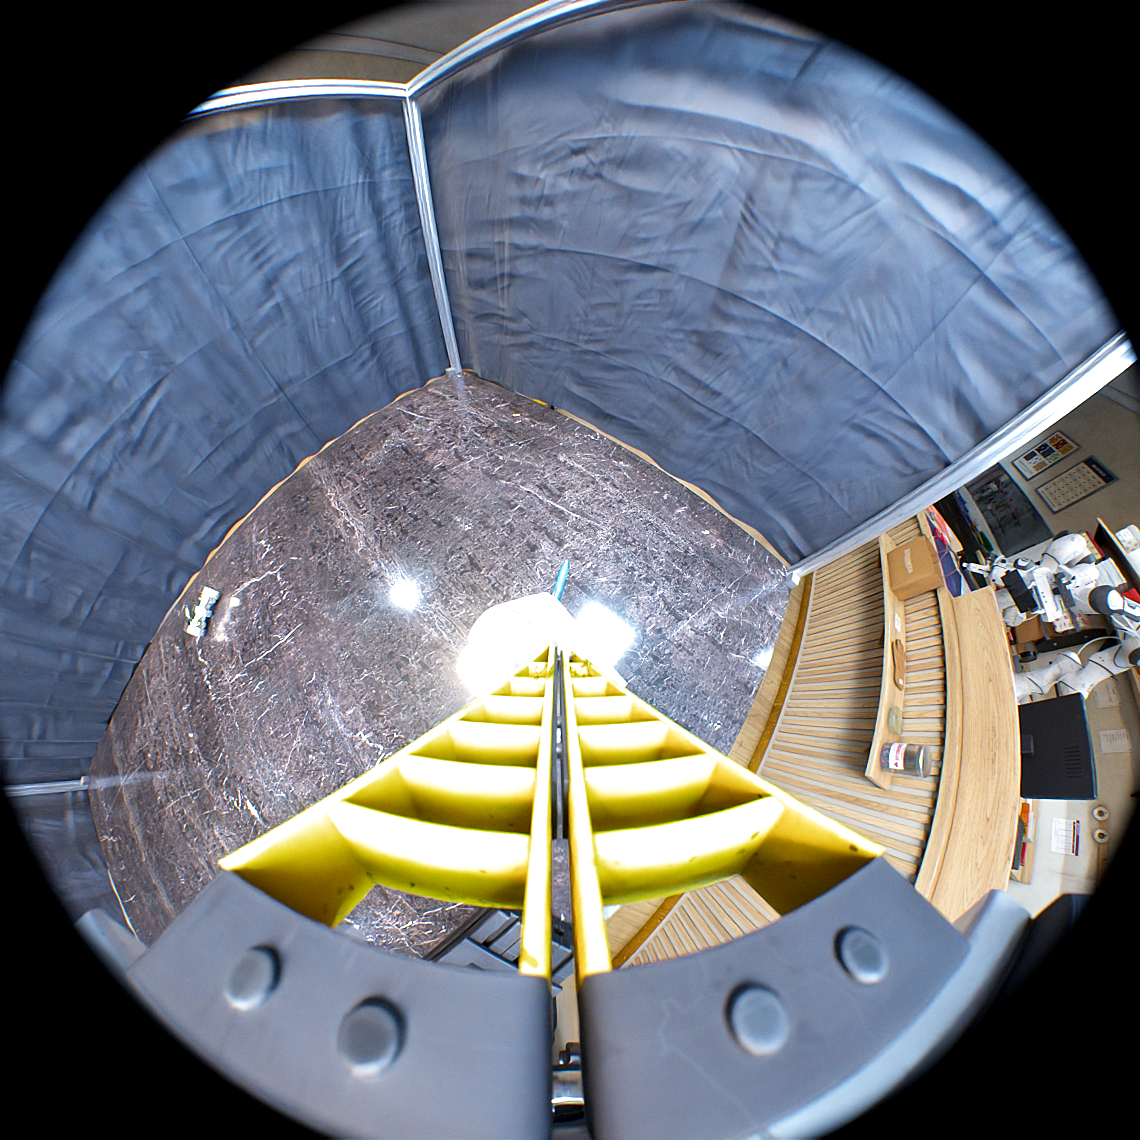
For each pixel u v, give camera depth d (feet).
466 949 0.367
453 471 1.244
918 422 0.403
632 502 1.264
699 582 1.123
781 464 0.915
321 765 0.649
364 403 1.337
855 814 1.339
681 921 1.851
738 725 0.883
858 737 1.885
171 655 0.597
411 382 1.517
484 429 1.400
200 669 0.637
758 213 0.280
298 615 0.860
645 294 0.712
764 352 0.638
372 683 0.813
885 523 0.650
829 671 2.925
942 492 0.407
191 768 0.432
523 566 1.067
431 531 1.091
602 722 0.180
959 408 0.264
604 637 0.985
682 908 2.006
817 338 0.485
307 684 0.759
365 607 0.922
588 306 0.881
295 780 0.595
